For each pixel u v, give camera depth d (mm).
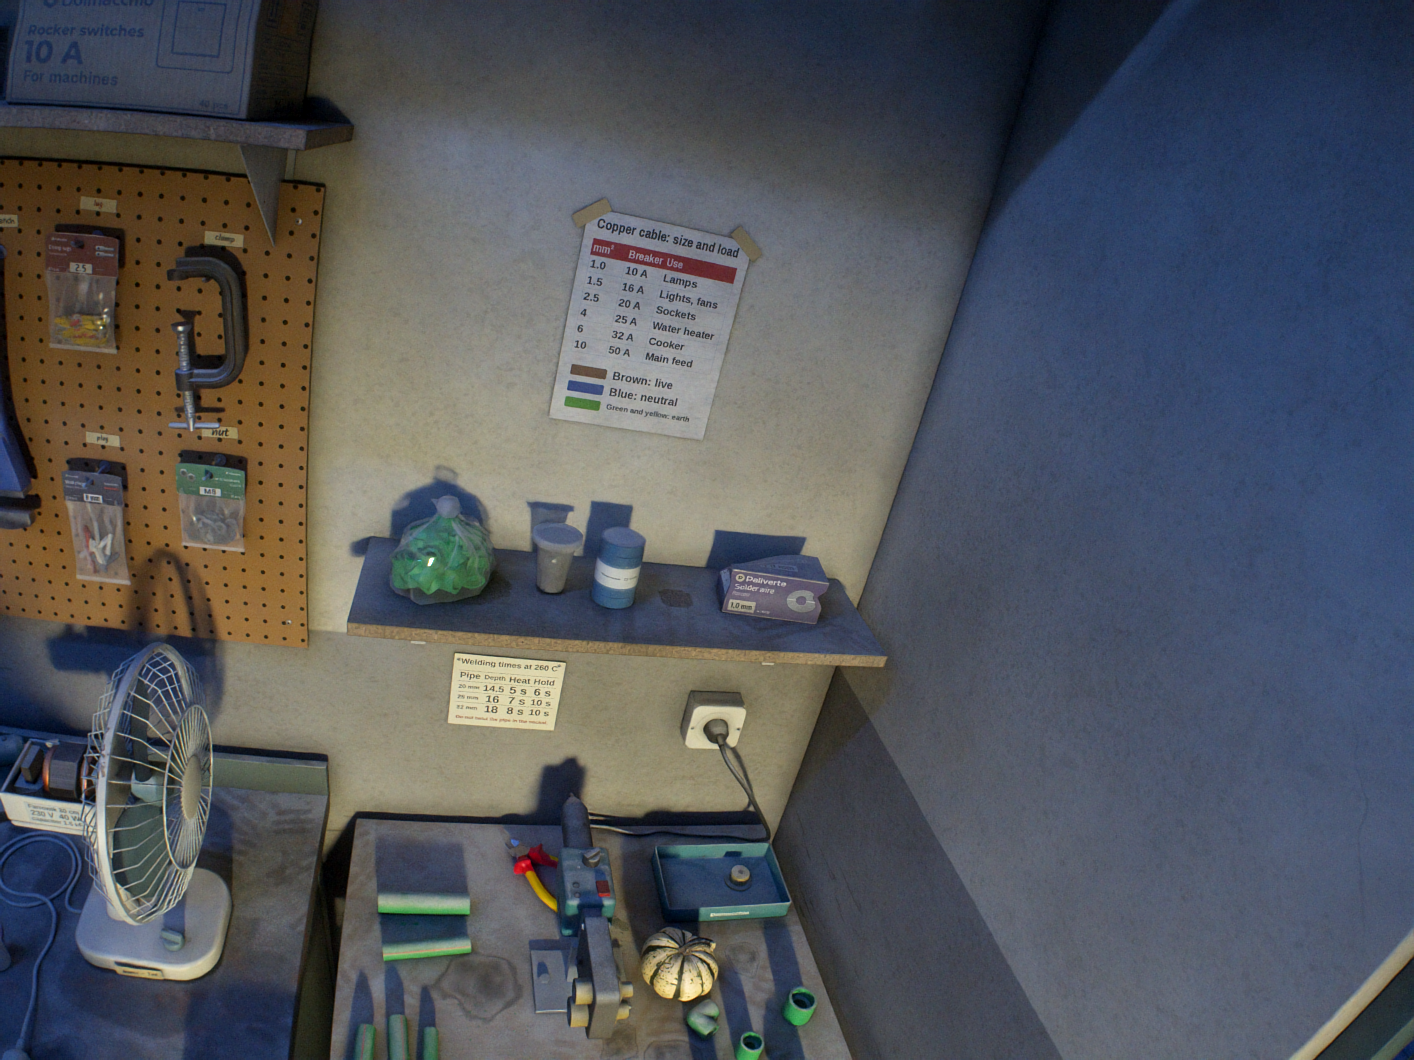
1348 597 530
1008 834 870
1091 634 790
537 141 856
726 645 1003
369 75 774
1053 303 890
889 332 1076
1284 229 599
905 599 1141
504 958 1055
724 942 1177
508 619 936
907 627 1128
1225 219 660
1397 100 489
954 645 1017
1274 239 609
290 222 801
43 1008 696
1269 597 598
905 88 928
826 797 1303
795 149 933
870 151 956
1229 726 619
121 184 725
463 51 790
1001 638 929
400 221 856
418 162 832
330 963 1284
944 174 992
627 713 1260
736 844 1324
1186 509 690
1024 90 962
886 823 1119
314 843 1064
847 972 1165
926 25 896
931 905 989
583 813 1168
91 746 749
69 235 697
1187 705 665
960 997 902
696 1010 1030
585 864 1053
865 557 1237
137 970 774
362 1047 851
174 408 852
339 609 1053
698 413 1057
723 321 1008
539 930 1114
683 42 844
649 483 1089
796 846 1389
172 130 572
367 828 1187
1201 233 687
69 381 797
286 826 1073
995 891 876
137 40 546
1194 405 690
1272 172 609
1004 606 930
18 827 888
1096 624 785
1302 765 548
